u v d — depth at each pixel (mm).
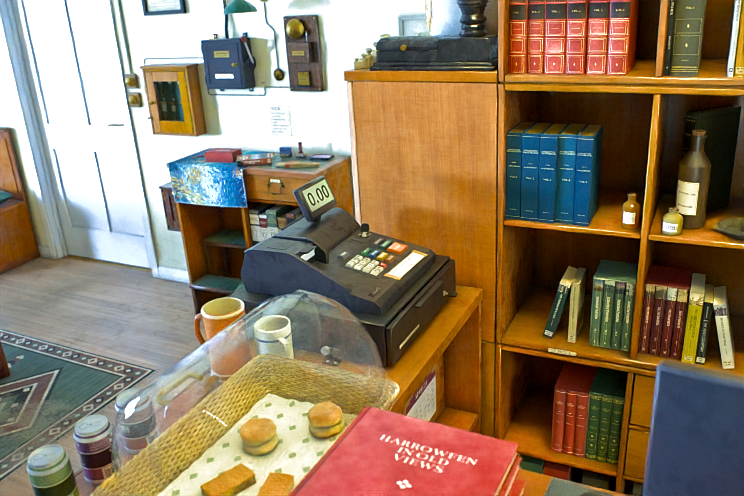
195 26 3682
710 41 1708
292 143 3673
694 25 1418
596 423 1885
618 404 1832
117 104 4274
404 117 1773
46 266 4835
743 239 1537
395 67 1736
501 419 2005
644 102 1833
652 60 1741
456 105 1698
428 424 1021
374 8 3191
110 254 4802
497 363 1917
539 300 2086
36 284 4532
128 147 4345
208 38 3673
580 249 2064
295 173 3264
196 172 3534
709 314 1639
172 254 4402
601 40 1518
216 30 3631
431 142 1764
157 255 4470
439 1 1753
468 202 1778
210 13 3609
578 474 2169
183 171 3573
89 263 4841
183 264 4389
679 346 1708
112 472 1174
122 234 4669
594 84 1539
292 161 3400
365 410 1065
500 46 1596
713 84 1423
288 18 3388
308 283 1543
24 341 3756
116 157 4447
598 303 1762
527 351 1859
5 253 4755
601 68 1541
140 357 3530
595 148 1641
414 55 1714
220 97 3778
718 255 1887
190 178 3568
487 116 1672
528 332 1904
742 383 655
